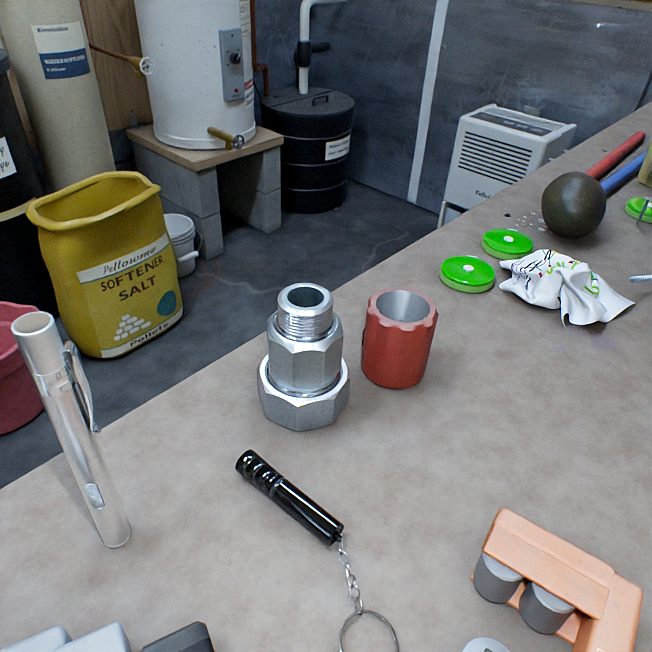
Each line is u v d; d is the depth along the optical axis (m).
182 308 1.820
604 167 0.693
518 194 0.644
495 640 0.231
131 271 1.538
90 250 1.411
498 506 0.301
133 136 2.070
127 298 1.567
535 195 0.643
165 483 0.304
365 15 2.334
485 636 0.247
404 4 2.187
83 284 1.460
